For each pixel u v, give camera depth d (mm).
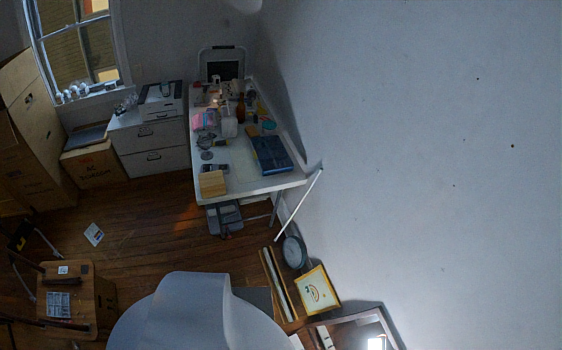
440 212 469
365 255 805
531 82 192
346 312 981
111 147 1385
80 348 617
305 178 1141
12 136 582
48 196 1091
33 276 752
